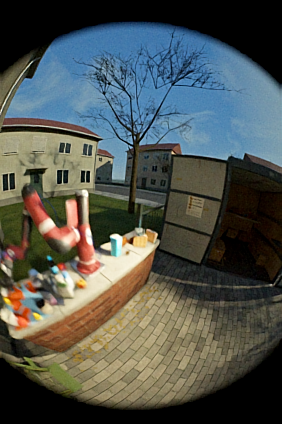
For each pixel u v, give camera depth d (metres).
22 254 0.453
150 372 0.276
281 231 1.108
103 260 0.937
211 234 1.762
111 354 0.485
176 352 0.492
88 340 0.598
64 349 0.370
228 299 1.055
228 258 2.147
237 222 3.431
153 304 1.207
